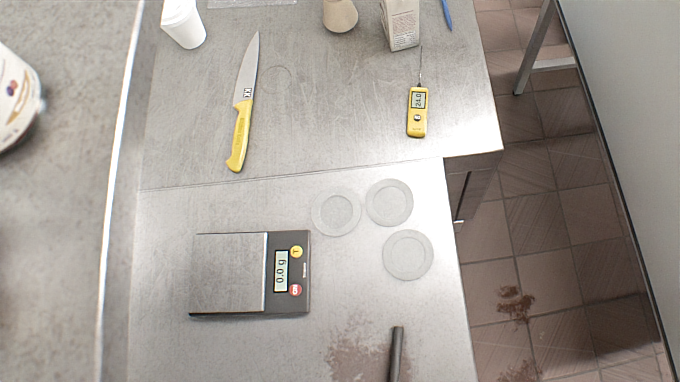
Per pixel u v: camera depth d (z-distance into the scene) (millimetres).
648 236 955
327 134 913
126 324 272
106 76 317
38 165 284
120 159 296
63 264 258
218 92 935
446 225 802
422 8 1062
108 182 284
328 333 711
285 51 988
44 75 313
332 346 703
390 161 898
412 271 764
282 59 979
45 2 342
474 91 978
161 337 683
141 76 337
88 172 285
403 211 808
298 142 901
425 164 848
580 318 1574
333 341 706
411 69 990
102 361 240
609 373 1498
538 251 1672
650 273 960
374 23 1035
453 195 1167
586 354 1522
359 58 993
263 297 699
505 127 1878
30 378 227
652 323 1578
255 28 1008
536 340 1534
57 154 288
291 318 716
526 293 1603
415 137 923
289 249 745
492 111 960
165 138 882
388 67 988
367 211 803
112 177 286
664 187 875
